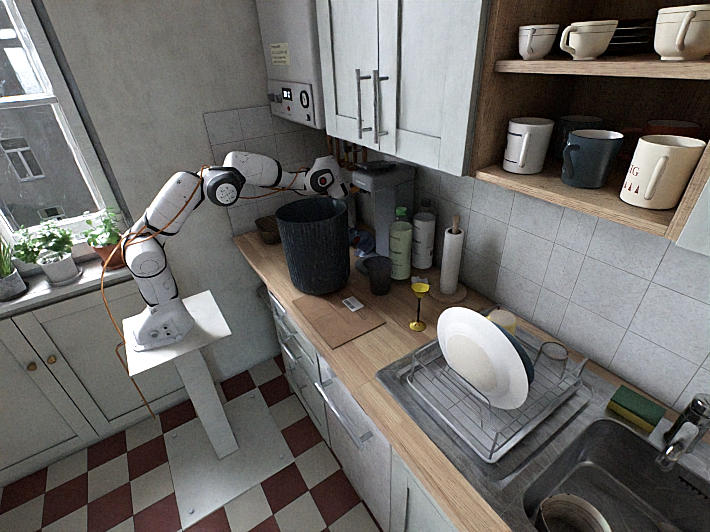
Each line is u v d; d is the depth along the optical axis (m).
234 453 1.730
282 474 1.646
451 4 0.649
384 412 0.886
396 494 1.059
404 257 1.284
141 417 1.901
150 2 1.226
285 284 1.387
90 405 1.691
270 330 2.167
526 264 1.076
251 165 1.198
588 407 0.868
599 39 0.521
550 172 0.708
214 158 1.558
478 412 0.837
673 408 0.853
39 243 1.321
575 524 0.781
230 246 1.785
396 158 1.433
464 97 0.682
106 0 1.163
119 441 1.822
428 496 0.863
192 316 1.379
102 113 1.283
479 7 0.598
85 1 1.137
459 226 1.261
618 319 0.896
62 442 1.696
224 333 1.288
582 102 0.801
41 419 1.597
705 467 0.735
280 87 1.377
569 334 1.029
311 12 1.072
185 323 1.293
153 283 1.150
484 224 1.162
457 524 0.689
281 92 1.384
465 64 0.657
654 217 0.518
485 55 0.638
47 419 1.613
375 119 0.871
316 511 1.508
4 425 1.520
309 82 1.194
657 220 0.509
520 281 1.115
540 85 0.740
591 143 0.580
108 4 1.170
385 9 0.779
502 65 0.630
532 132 0.656
